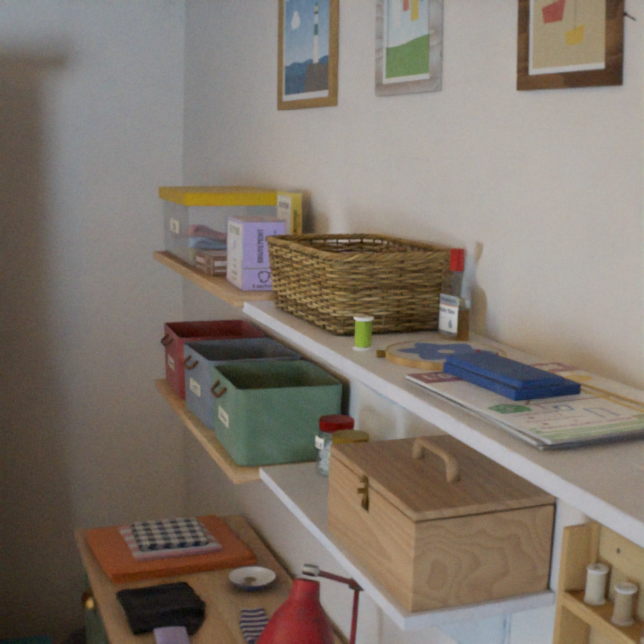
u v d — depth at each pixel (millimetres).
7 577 3392
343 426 1744
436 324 1517
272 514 2528
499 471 1375
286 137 2303
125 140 3293
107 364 3395
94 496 3452
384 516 1302
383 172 1789
